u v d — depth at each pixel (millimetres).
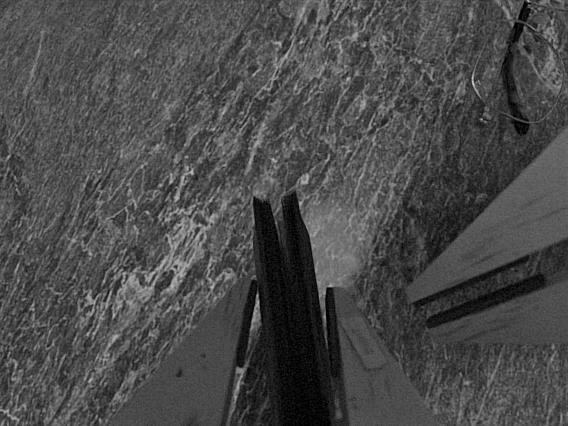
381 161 209
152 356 187
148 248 202
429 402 177
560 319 83
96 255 202
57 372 187
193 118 221
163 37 236
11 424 181
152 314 193
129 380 185
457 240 95
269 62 228
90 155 217
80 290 197
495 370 179
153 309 193
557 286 82
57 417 181
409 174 207
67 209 209
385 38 230
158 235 203
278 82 225
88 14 244
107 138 220
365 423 78
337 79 224
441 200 202
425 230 198
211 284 195
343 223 201
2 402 184
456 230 198
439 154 209
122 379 185
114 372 186
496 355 181
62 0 248
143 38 237
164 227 204
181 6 242
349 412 80
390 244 197
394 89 220
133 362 187
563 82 208
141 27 239
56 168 216
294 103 221
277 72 226
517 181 84
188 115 221
